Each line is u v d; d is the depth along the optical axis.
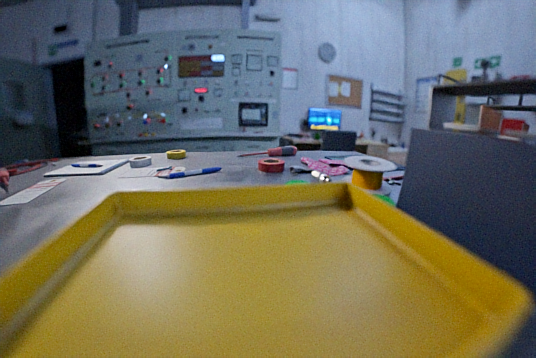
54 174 0.331
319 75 2.623
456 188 0.140
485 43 1.371
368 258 0.142
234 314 0.096
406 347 0.066
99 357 0.056
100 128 1.922
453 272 0.098
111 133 1.970
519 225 0.082
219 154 0.604
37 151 1.888
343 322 0.089
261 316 0.096
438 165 0.161
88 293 0.089
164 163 0.477
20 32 1.528
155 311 0.090
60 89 4.926
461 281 0.090
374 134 2.977
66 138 5.520
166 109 2.028
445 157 0.152
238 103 2.154
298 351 0.074
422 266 0.123
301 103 2.710
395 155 2.462
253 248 0.161
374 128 3.021
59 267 0.097
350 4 2.328
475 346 0.054
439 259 0.111
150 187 0.303
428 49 2.212
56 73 4.002
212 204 0.222
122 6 1.662
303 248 0.161
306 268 0.136
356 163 0.309
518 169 0.084
